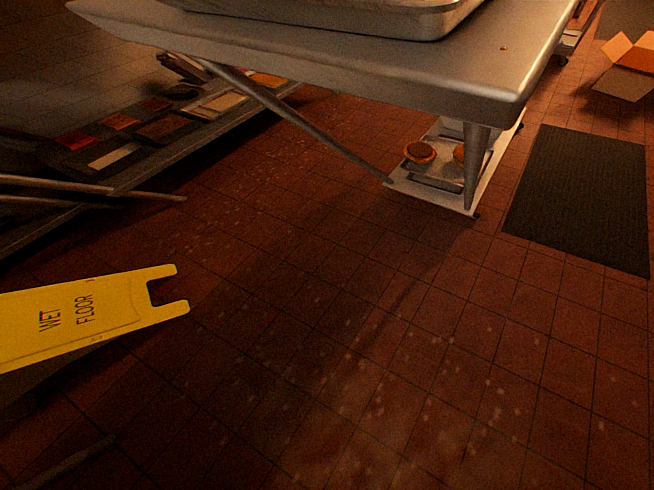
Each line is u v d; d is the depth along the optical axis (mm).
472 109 98
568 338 623
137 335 639
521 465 488
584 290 696
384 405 547
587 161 1013
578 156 1033
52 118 874
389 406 545
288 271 741
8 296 492
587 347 610
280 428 525
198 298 695
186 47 147
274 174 995
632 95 1257
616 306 669
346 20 100
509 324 644
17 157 847
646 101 1294
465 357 600
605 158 1023
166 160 801
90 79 910
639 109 1250
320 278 727
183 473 486
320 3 88
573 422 526
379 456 498
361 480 478
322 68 110
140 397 560
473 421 528
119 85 979
